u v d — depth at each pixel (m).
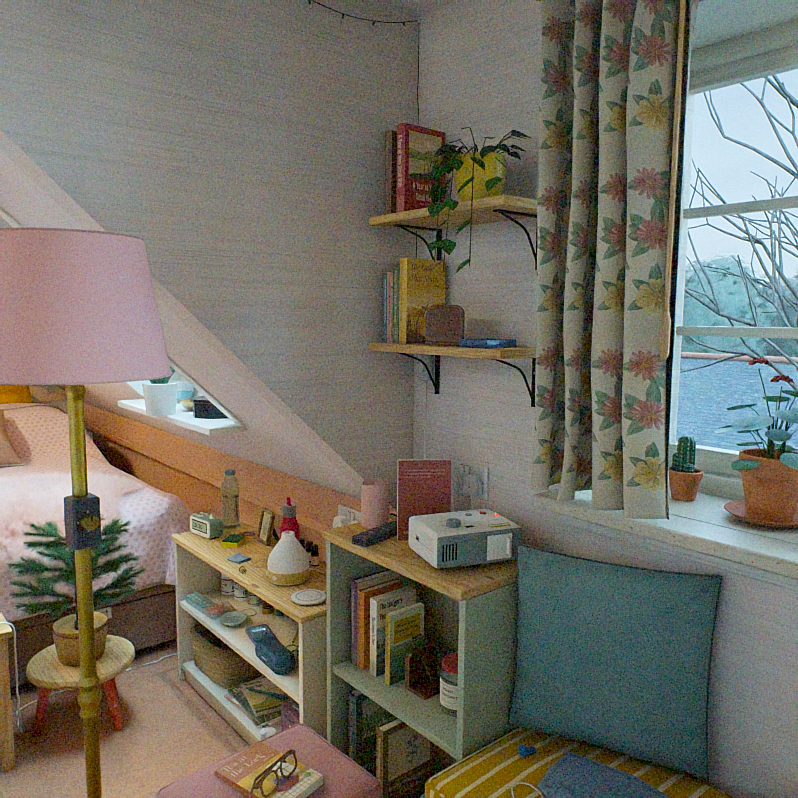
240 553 2.347
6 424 3.557
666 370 1.358
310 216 1.737
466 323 1.830
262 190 1.646
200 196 1.551
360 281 1.855
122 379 1.133
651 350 1.284
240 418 2.180
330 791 1.500
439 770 1.988
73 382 1.086
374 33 1.806
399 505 1.715
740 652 1.327
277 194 1.672
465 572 1.516
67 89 1.358
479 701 1.485
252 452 2.543
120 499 2.628
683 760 1.341
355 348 1.866
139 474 3.884
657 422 1.292
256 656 2.180
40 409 3.786
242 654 2.208
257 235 1.649
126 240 1.168
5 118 1.296
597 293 1.332
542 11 1.380
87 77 1.379
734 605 1.330
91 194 1.405
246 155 1.612
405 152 1.733
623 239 1.321
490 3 1.691
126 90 1.429
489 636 1.485
